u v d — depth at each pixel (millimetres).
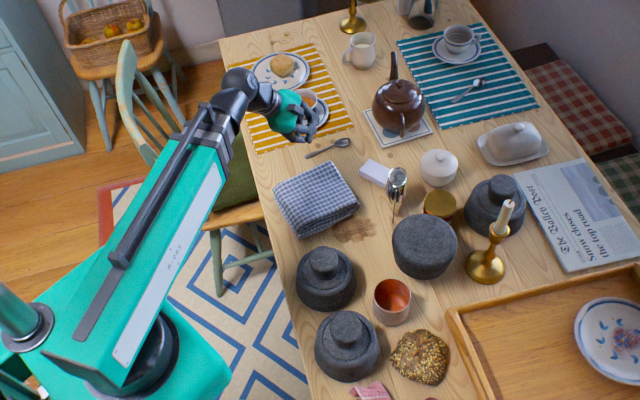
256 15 2300
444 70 1652
